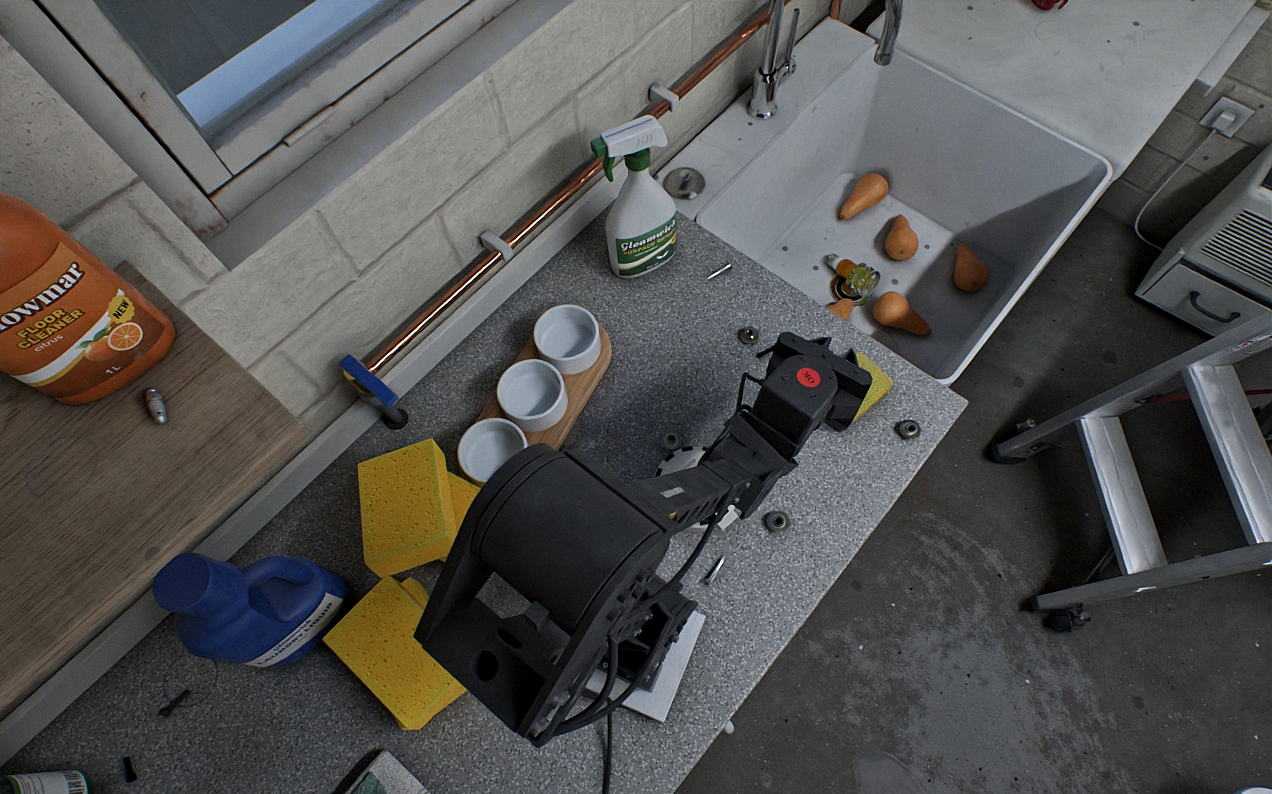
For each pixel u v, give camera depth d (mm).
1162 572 1446
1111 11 1387
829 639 1759
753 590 920
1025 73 1329
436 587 382
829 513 957
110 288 511
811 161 1445
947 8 1401
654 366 1049
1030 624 1761
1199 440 1940
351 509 973
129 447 546
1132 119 1280
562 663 353
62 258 472
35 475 539
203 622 724
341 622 836
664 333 1070
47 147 525
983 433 1962
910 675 1722
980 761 1644
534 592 351
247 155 701
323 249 781
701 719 861
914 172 1507
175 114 627
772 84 1222
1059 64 1336
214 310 718
